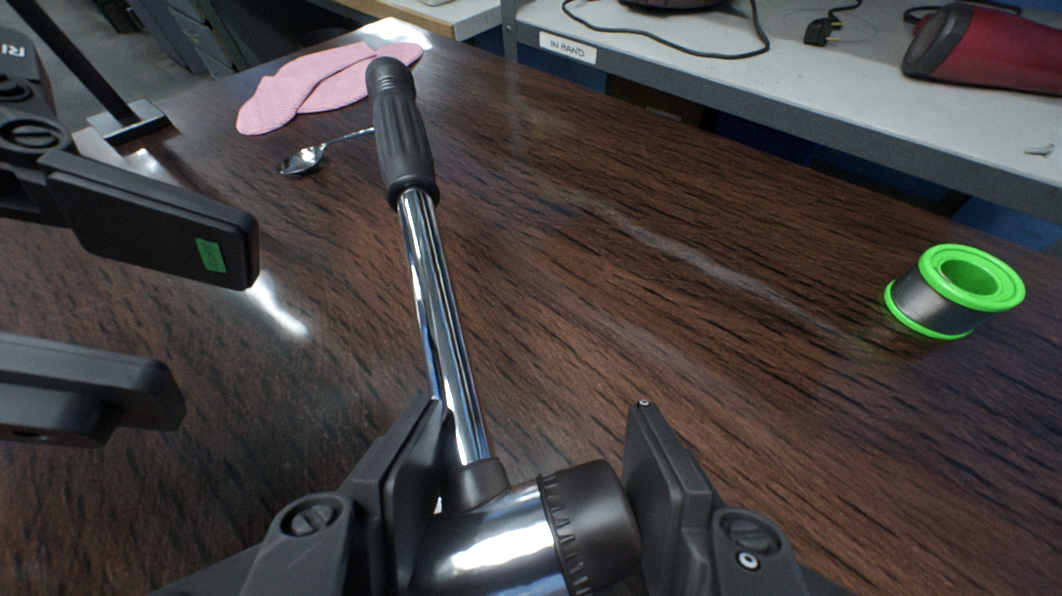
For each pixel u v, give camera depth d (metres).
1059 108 0.487
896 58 0.579
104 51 2.850
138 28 3.109
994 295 0.223
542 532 0.090
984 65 0.486
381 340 0.254
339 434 0.218
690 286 0.275
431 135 0.399
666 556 0.076
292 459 0.211
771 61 0.583
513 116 0.418
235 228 0.100
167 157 0.387
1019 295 0.219
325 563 0.057
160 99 2.387
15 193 0.099
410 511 0.084
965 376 0.230
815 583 0.063
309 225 0.322
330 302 0.274
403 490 0.079
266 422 0.224
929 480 0.197
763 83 0.543
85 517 0.196
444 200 0.337
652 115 0.412
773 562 0.060
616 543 0.089
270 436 0.219
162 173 0.371
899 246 0.293
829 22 0.580
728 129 0.925
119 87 2.496
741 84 0.543
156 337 0.260
